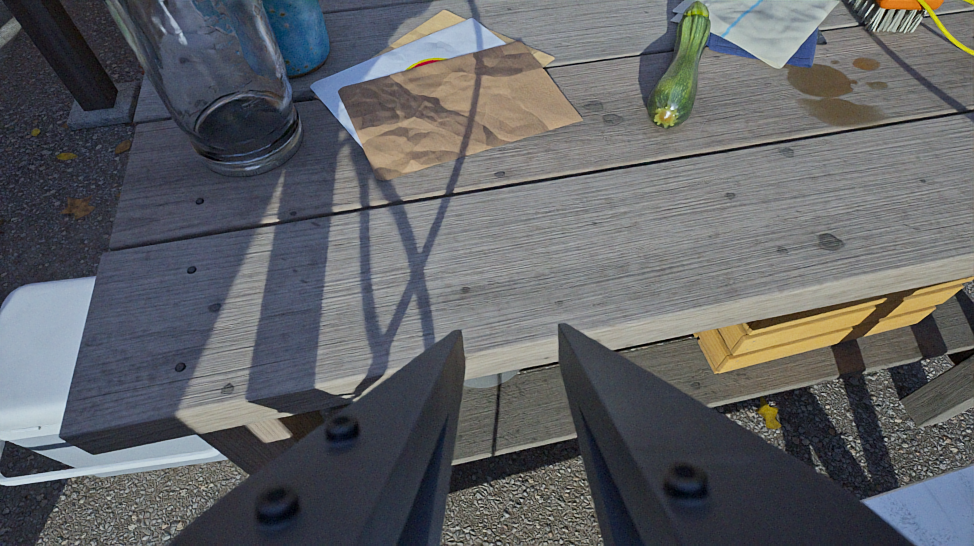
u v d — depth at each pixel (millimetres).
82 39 1594
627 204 441
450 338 105
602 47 567
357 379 356
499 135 486
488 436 896
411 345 368
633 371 84
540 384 948
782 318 805
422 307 385
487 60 547
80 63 1576
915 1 549
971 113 505
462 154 473
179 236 425
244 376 355
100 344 369
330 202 443
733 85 530
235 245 418
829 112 506
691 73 488
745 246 416
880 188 451
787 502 54
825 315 841
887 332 1006
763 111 507
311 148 480
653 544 59
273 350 366
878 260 408
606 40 574
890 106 511
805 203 441
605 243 418
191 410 343
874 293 427
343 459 67
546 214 435
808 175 459
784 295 394
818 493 54
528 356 383
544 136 488
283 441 476
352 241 420
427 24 590
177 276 401
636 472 63
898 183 454
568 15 602
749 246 416
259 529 55
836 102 514
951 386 1053
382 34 582
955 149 478
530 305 386
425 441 80
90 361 362
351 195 447
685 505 55
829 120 499
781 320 811
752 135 488
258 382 353
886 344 992
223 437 444
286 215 435
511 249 415
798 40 545
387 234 424
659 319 381
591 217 433
